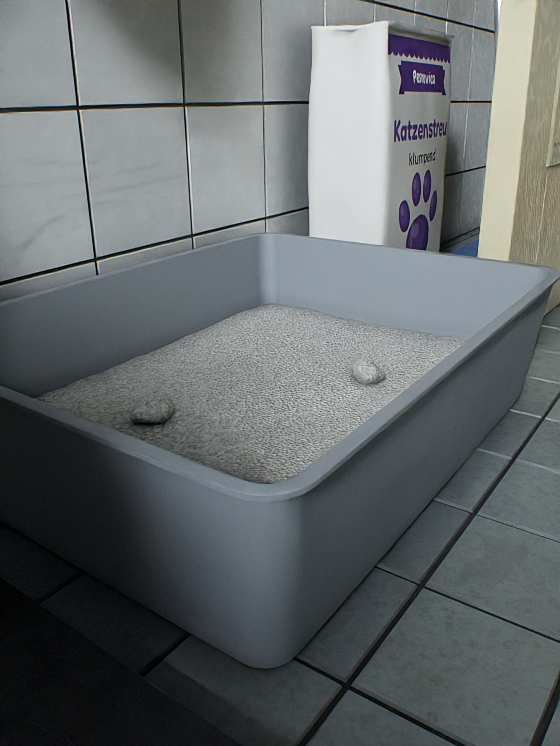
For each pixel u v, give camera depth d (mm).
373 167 843
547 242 879
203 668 371
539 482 547
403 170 881
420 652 380
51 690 328
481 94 1458
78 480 388
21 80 564
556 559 454
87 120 630
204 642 390
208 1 723
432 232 1028
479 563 453
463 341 717
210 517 321
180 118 730
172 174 739
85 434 347
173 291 735
